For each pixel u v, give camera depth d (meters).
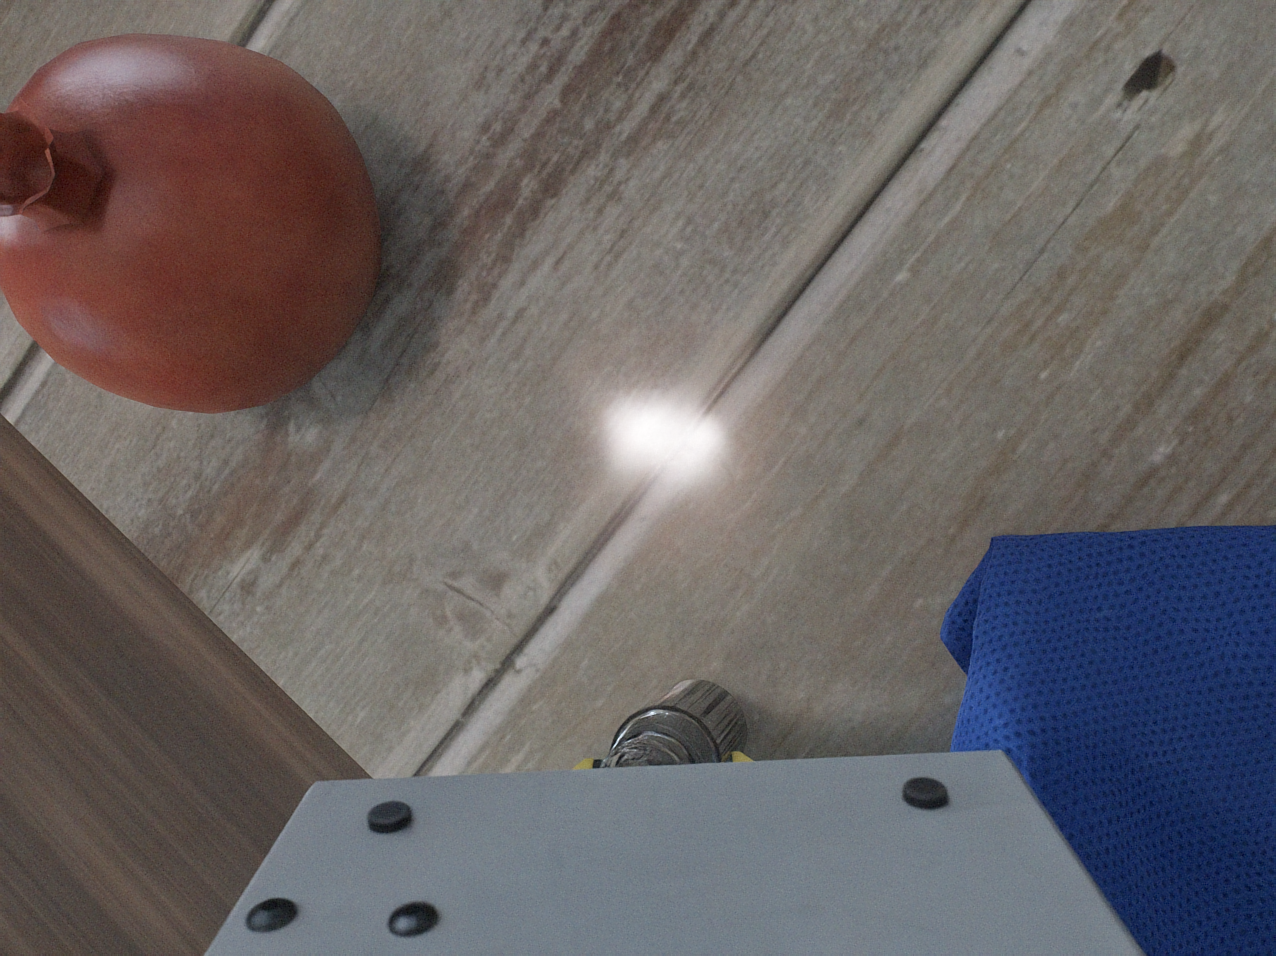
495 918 0.128
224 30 0.287
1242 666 0.208
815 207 0.245
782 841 0.140
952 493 0.236
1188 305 0.225
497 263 0.265
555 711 0.259
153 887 0.289
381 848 0.144
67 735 0.297
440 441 0.268
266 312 0.222
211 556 0.284
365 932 0.126
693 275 0.252
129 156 0.206
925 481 0.238
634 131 0.257
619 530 0.256
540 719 0.260
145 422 0.291
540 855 0.140
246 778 0.282
